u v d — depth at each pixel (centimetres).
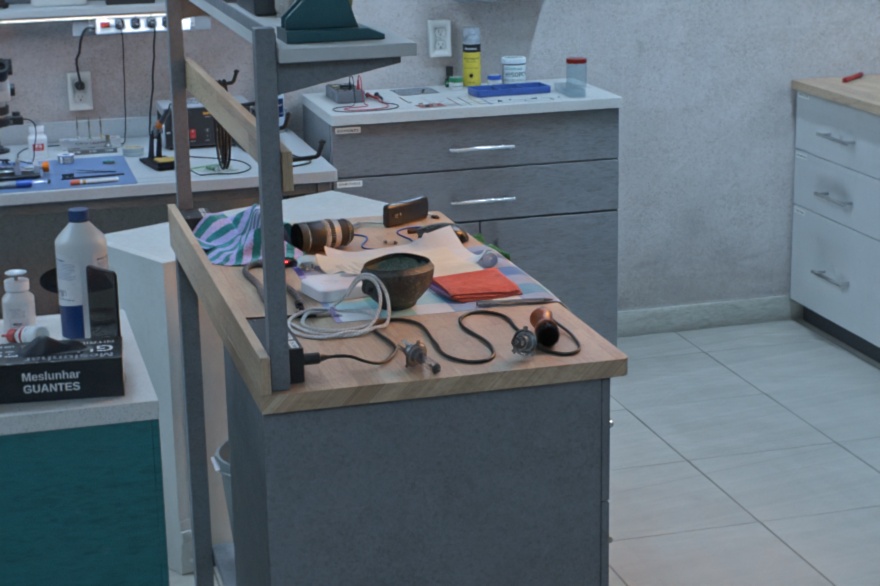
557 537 283.1
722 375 550.3
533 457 278.4
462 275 322.4
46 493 260.6
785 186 596.9
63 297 283.3
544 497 280.7
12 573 262.3
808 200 585.6
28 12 488.3
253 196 473.7
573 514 282.9
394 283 301.7
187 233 341.6
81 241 280.3
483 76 558.1
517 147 519.8
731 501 449.3
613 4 564.0
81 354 263.9
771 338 588.0
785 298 606.2
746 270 600.8
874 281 546.9
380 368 274.7
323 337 290.2
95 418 259.6
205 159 492.0
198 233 356.0
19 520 260.5
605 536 285.7
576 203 529.3
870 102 535.4
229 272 335.3
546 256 530.9
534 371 273.6
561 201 527.8
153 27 494.0
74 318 283.2
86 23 499.2
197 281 328.7
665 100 577.1
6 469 258.1
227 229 357.5
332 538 272.4
